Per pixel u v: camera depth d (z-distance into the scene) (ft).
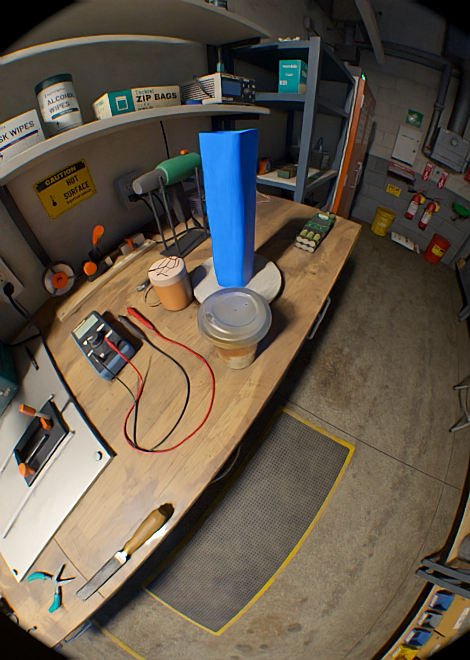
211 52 1.072
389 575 1.617
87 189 1.402
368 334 4.794
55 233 1.360
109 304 1.486
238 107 1.362
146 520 0.645
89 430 0.897
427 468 2.817
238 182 0.795
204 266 1.566
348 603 1.410
